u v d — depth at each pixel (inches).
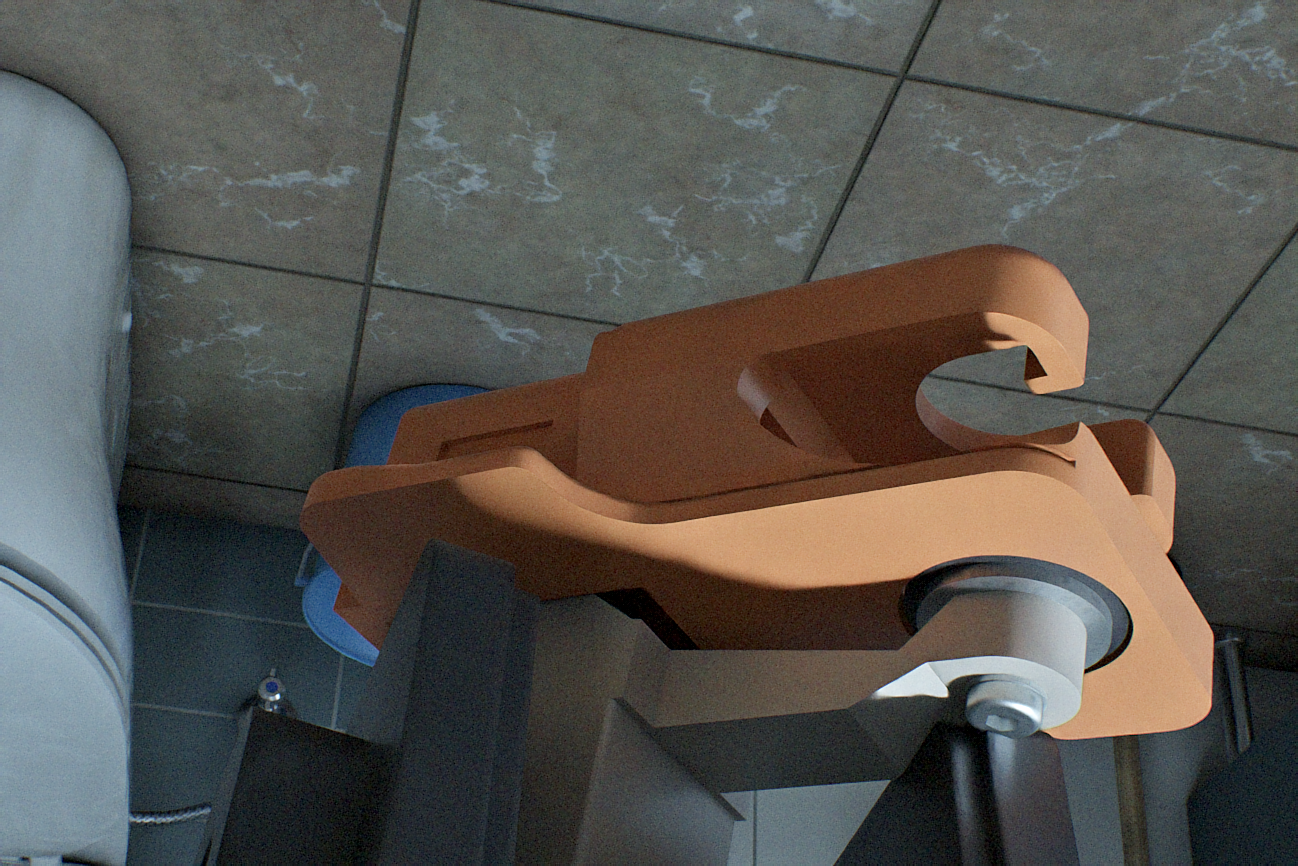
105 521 50.84
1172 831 78.42
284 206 60.99
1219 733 81.20
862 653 4.94
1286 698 82.76
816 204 59.87
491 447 5.78
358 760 4.48
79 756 51.22
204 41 55.21
